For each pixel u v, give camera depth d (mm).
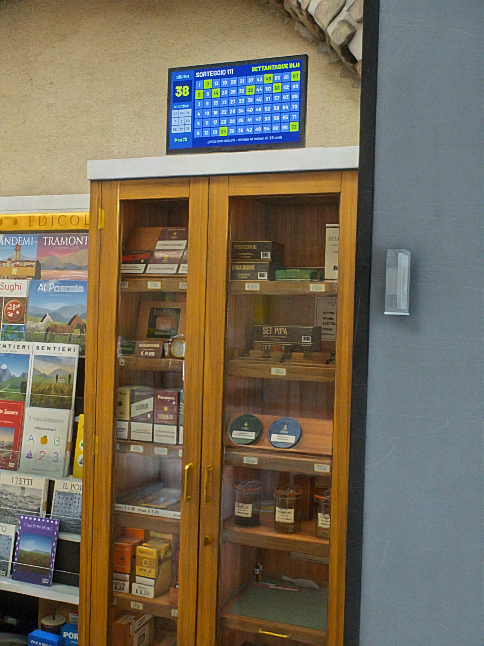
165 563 2487
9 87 3512
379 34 613
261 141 2543
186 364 2294
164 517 2415
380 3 613
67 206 3207
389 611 611
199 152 2629
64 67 3400
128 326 2607
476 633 586
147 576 2453
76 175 3378
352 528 618
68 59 3393
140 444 2407
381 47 612
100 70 3332
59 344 3025
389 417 611
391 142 609
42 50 3444
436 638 597
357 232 616
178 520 2385
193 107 2635
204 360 2281
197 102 2630
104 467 2401
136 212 2632
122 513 2447
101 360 2404
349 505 619
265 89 2537
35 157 3459
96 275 2410
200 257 2276
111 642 2570
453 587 592
